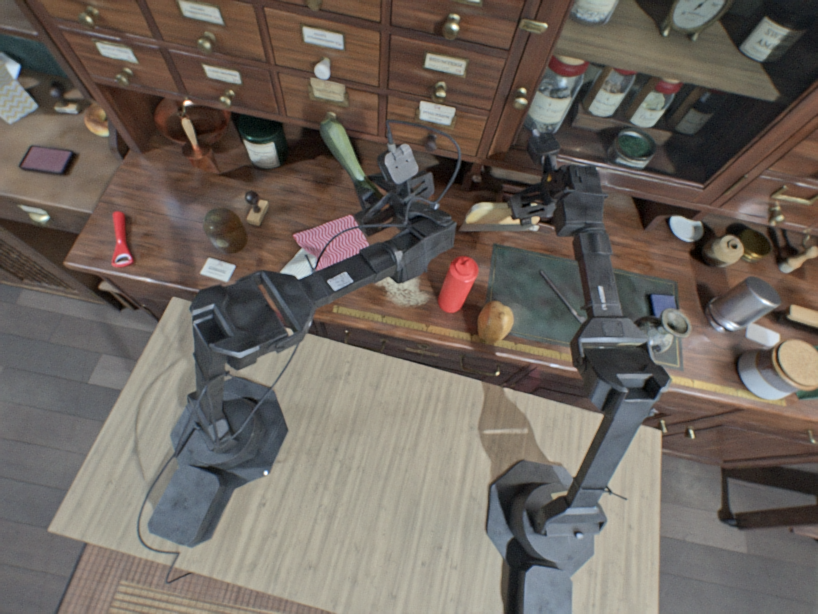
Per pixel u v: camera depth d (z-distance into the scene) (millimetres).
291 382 879
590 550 800
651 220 1066
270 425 835
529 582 731
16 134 1085
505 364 1057
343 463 828
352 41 682
